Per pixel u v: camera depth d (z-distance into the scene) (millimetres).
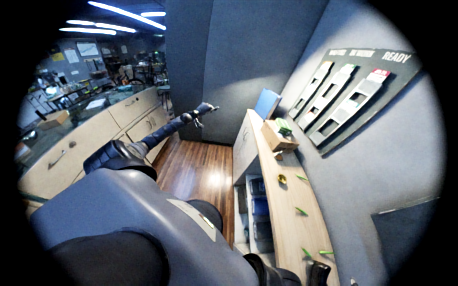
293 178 561
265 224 677
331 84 430
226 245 175
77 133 325
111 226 57
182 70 835
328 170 459
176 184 1176
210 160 1563
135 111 777
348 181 343
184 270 54
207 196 1173
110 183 83
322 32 407
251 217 703
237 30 558
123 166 127
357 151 324
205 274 55
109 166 120
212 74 892
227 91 1053
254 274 84
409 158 135
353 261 189
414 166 118
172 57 716
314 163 560
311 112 583
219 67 835
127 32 3505
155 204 98
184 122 515
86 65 1807
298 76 746
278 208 413
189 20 470
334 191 399
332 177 428
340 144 410
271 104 879
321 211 434
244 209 901
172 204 147
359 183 294
